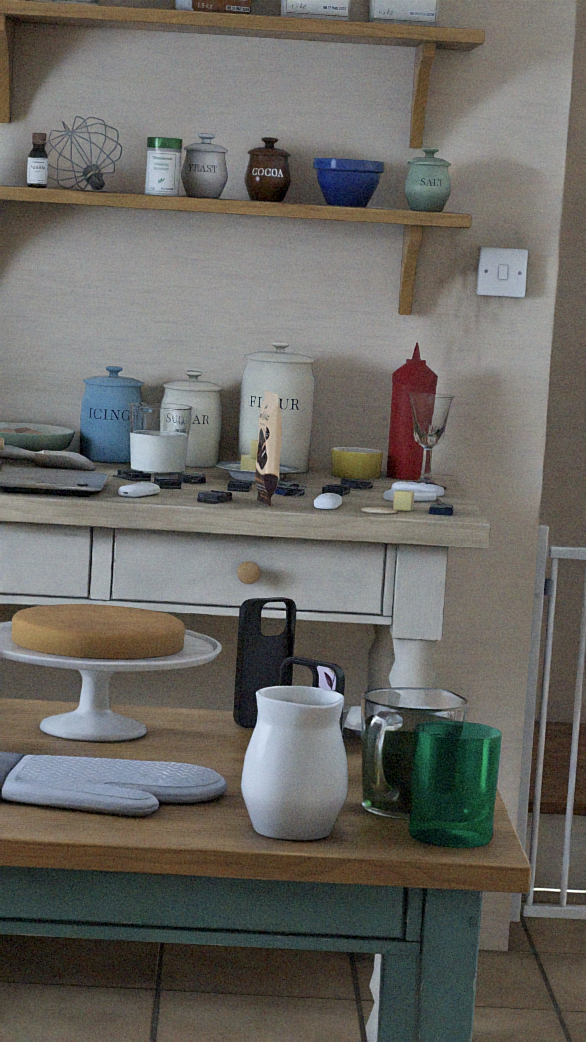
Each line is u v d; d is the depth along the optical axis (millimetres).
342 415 4705
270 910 2505
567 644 6011
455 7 4616
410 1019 3052
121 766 2659
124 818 2541
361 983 4582
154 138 4431
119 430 4557
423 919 2504
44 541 4070
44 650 2839
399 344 4691
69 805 2554
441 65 4629
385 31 4382
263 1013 4383
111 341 4678
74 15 4367
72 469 4432
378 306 4681
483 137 4647
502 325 4691
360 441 4712
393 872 2453
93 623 2866
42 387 4686
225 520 4029
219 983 4532
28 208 4644
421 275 4676
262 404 4122
